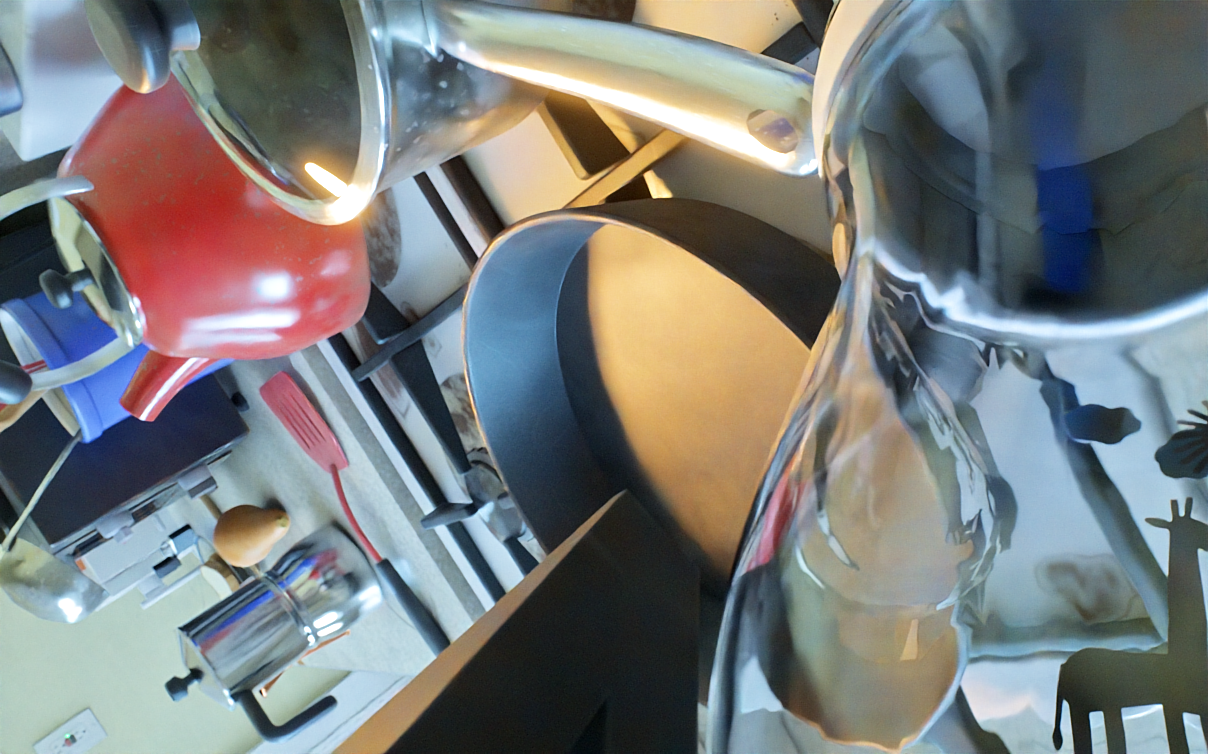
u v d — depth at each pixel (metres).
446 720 0.063
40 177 0.921
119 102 0.577
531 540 0.724
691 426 0.453
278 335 0.611
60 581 0.748
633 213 0.352
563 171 0.492
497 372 0.493
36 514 0.865
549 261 0.450
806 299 0.326
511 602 0.075
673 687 0.079
